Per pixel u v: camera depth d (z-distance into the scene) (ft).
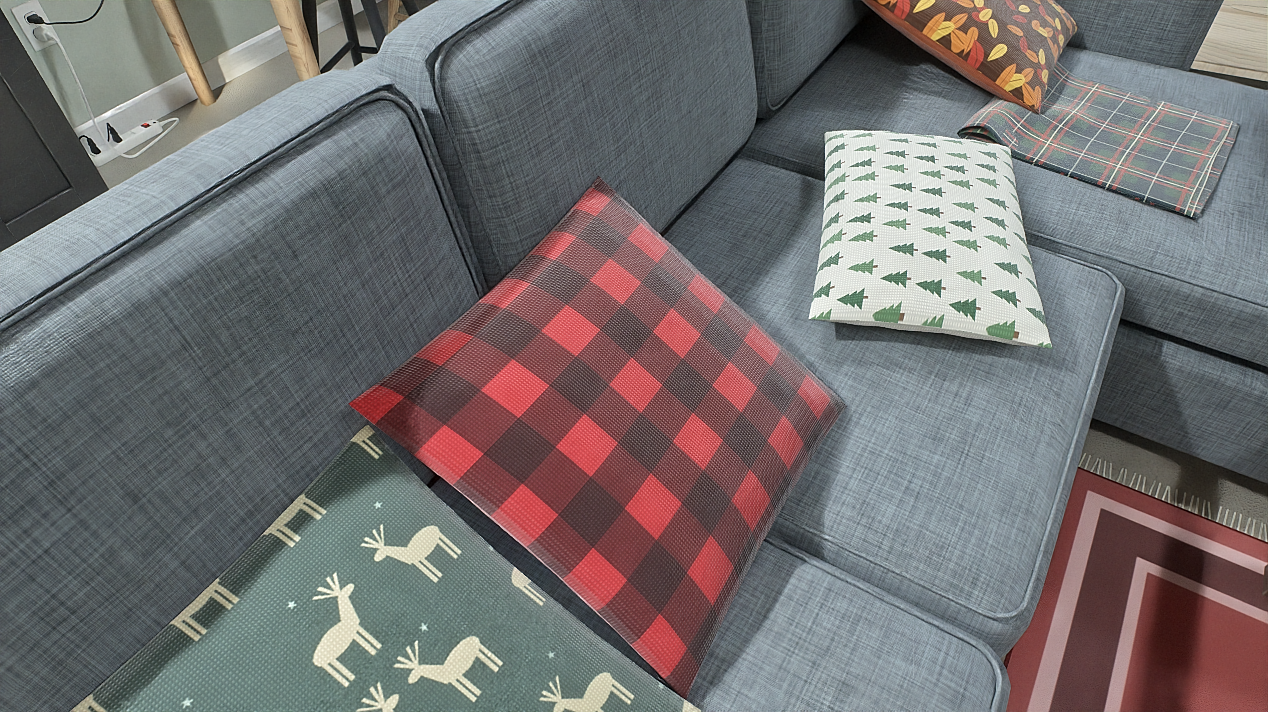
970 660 2.606
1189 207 4.133
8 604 1.724
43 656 1.811
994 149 4.054
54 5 6.771
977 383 3.382
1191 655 3.990
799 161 4.653
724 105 3.901
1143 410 4.420
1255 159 4.460
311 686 1.909
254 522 2.187
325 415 2.298
